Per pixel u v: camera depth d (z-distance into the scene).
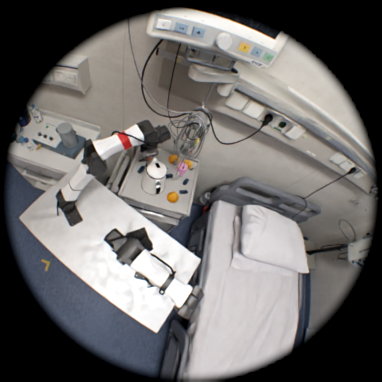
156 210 1.065
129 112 1.010
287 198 1.216
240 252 1.155
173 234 1.934
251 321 1.049
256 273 1.226
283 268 1.218
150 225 0.911
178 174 0.996
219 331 0.988
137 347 1.381
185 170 1.058
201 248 1.319
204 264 1.147
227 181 1.501
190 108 0.914
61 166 1.014
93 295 1.451
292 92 0.667
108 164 1.627
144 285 0.787
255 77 0.632
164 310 0.769
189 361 0.900
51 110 1.069
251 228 1.077
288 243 1.102
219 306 1.036
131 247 0.465
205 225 1.319
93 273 0.736
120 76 0.799
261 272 1.243
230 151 1.158
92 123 1.145
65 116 1.105
